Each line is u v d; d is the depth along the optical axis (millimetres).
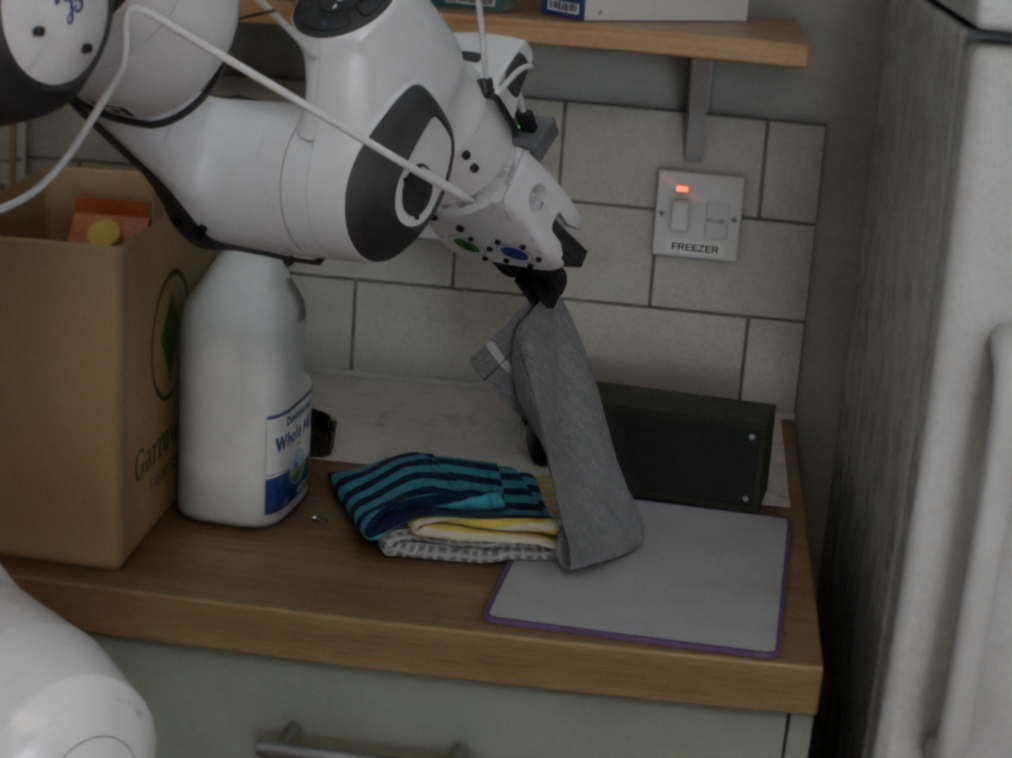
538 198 1267
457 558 1421
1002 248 1156
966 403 1187
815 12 1740
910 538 1224
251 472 1437
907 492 1275
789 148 1771
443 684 1337
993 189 1146
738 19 1673
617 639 1305
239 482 1440
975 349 1176
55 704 769
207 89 969
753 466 1551
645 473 1577
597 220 1811
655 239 1801
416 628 1305
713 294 1819
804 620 1359
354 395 1814
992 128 1135
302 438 1494
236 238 1138
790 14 1743
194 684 1360
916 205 1347
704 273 1815
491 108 1193
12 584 871
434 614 1325
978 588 1161
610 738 1336
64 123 1840
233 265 1424
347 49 1079
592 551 1395
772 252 1801
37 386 1319
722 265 1810
